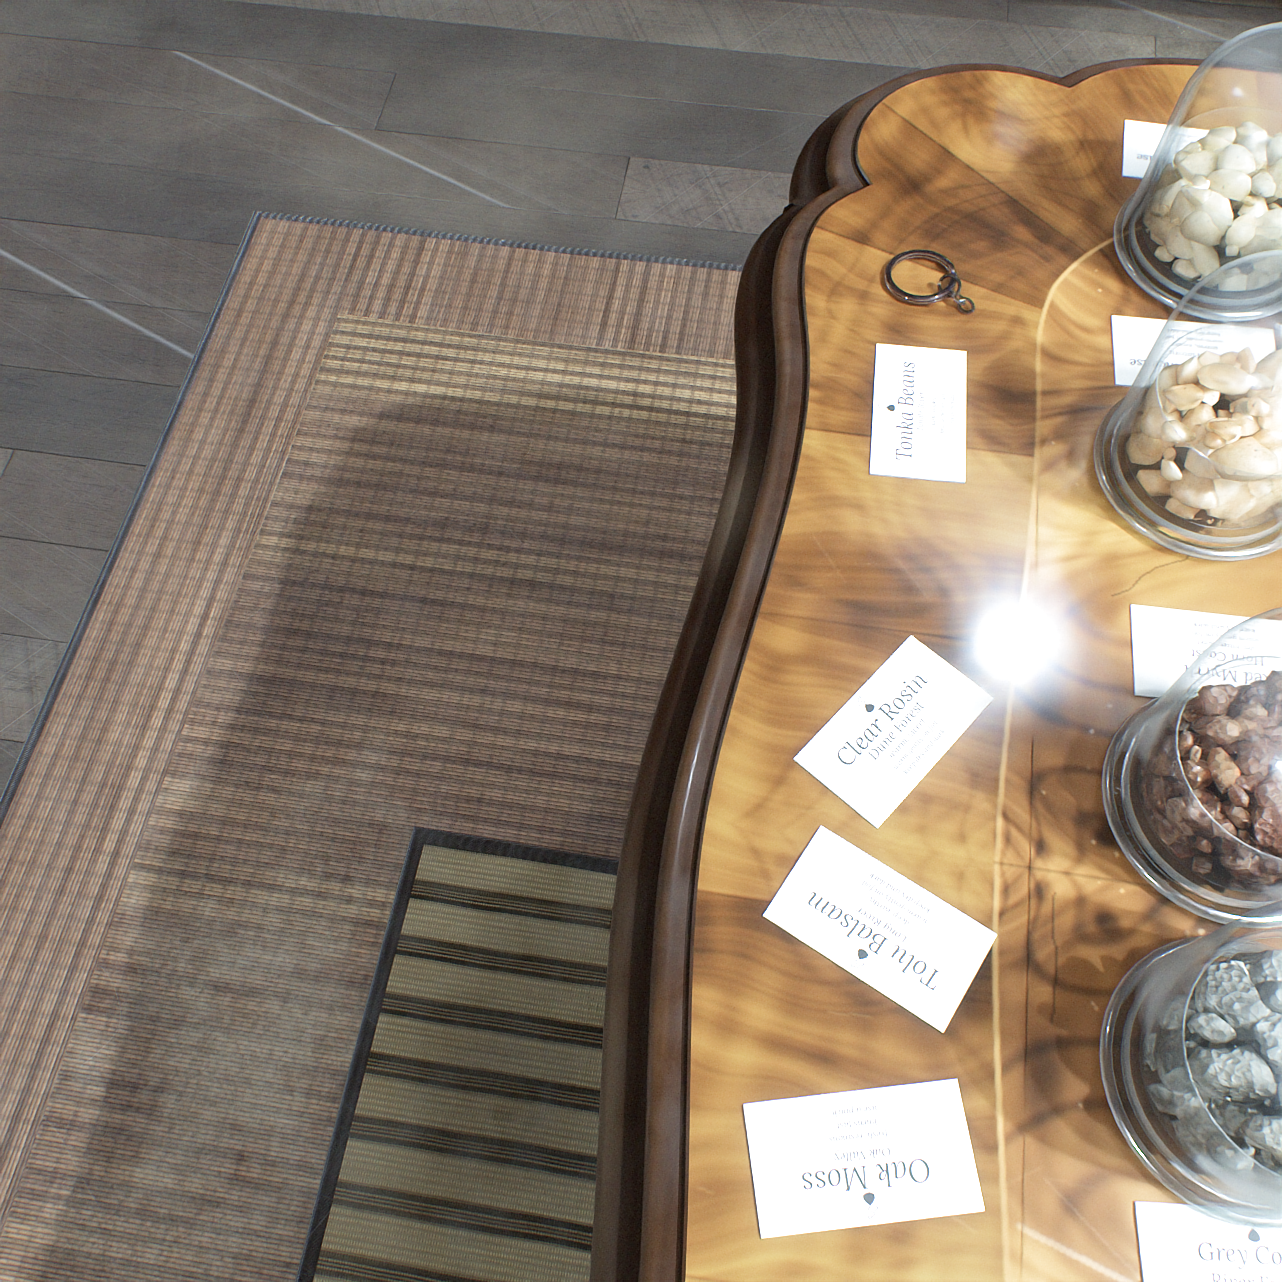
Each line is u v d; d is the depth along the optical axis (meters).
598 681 1.325
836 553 0.508
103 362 1.543
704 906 0.440
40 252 1.631
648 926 0.452
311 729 1.302
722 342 1.541
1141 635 0.487
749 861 0.447
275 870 1.231
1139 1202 0.393
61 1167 1.105
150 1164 1.106
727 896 0.441
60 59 1.810
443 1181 1.093
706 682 0.487
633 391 1.507
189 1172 1.102
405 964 1.182
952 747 0.467
